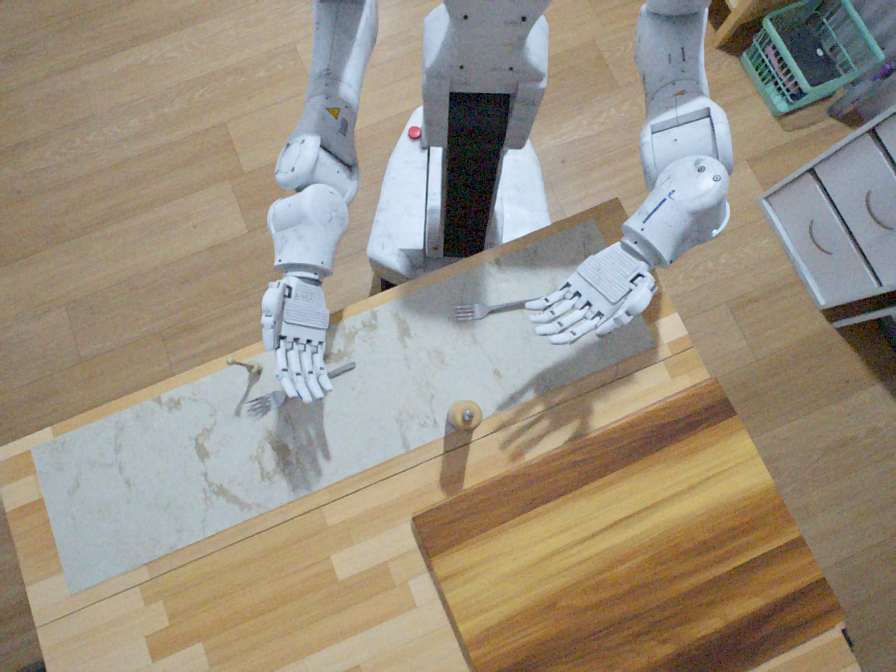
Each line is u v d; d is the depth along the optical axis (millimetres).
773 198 1751
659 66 693
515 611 712
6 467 781
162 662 732
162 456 781
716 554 723
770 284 1752
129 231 1807
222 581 751
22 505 771
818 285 1714
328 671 729
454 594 717
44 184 1841
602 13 1943
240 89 1901
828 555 1598
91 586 751
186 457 781
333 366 803
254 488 772
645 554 724
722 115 575
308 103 712
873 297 1741
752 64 1896
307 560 755
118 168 1849
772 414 1675
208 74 1913
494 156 983
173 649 735
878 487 1632
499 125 890
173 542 759
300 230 639
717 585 716
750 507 734
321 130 672
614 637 706
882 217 1415
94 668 732
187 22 1953
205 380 801
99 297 1766
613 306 602
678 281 1757
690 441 751
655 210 574
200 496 770
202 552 758
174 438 786
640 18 770
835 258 1610
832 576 1587
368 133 1865
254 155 1853
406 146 1444
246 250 1790
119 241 1801
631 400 791
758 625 707
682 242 586
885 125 1313
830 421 1670
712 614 710
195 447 783
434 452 780
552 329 605
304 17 1952
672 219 564
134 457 781
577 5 1950
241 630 739
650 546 726
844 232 1546
